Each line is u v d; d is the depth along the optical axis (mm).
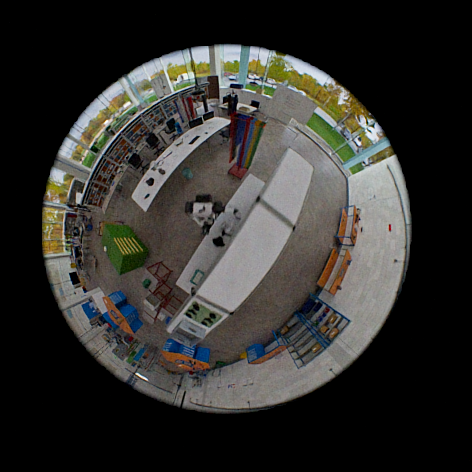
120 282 2376
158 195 2523
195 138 1804
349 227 2092
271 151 2595
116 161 1556
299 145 2641
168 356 1361
